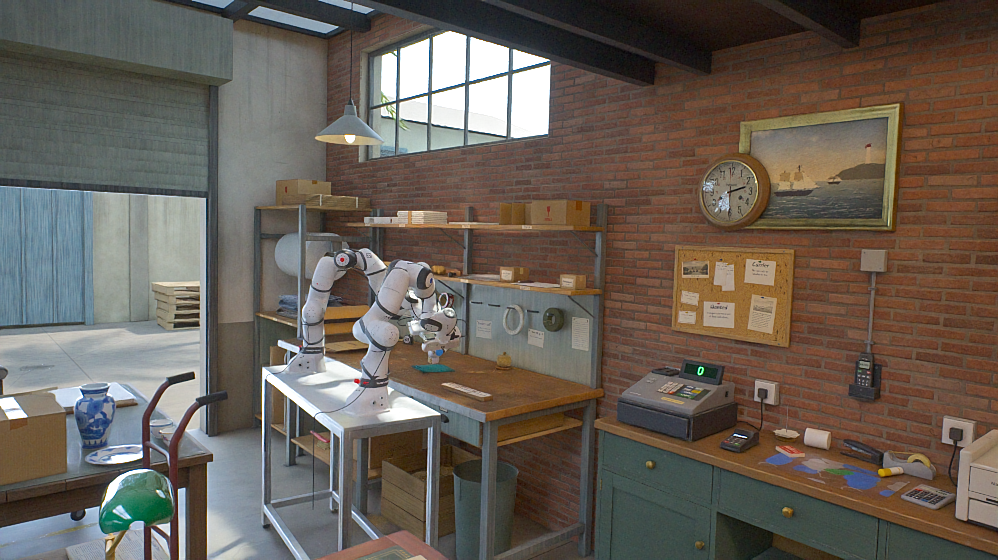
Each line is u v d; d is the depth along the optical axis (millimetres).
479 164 4130
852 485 2101
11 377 6928
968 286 2180
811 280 2573
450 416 3077
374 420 2633
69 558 2669
